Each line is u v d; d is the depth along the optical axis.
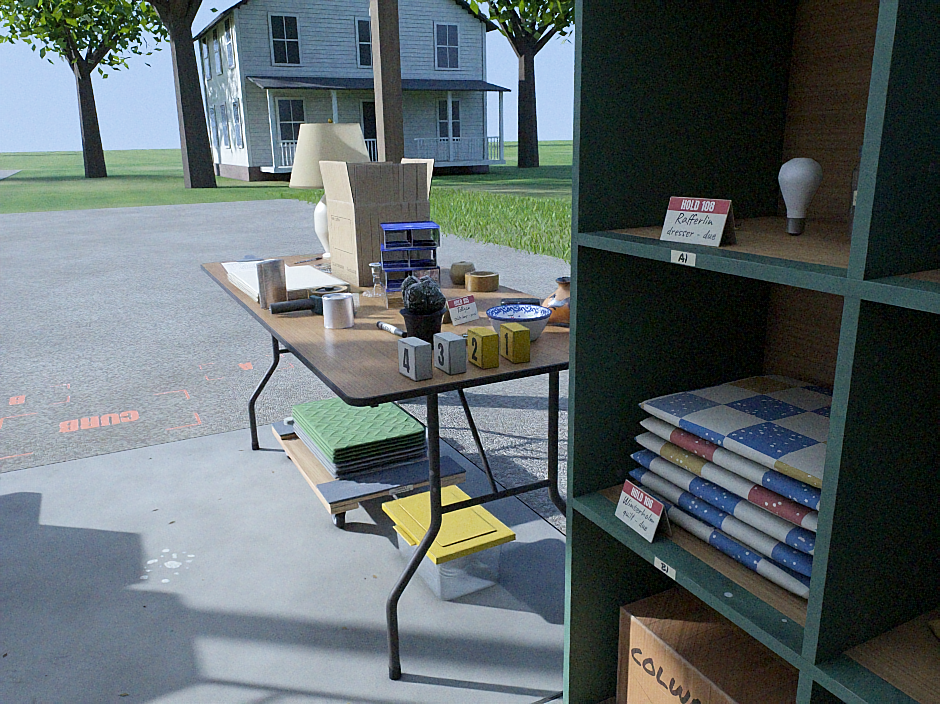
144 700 1.656
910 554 0.920
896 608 0.935
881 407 0.819
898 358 0.812
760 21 1.245
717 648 1.255
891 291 0.727
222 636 1.866
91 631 1.896
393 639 1.674
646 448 1.240
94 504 2.570
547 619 1.907
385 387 1.394
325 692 1.669
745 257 0.909
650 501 1.168
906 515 0.895
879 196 0.735
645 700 1.343
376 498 2.572
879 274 0.763
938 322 0.831
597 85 1.129
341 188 2.341
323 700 1.645
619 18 1.119
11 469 2.867
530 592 2.021
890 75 0.701
